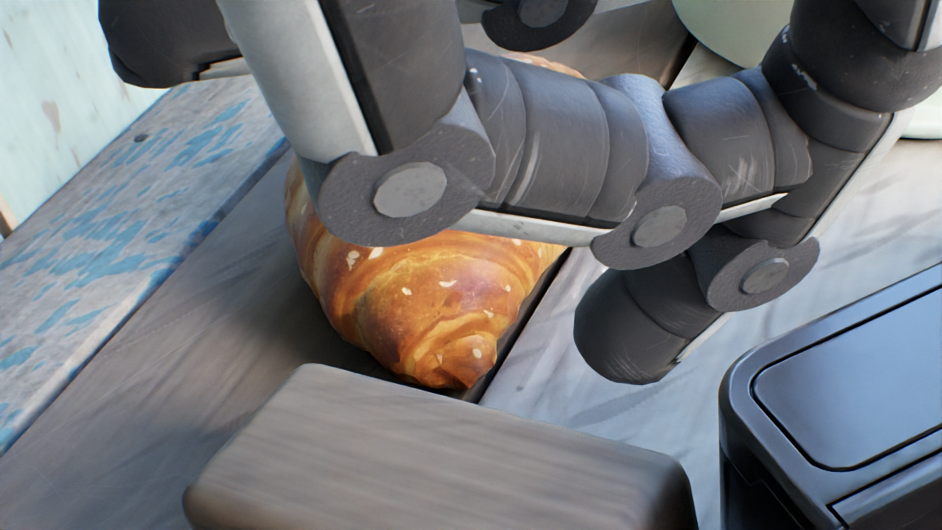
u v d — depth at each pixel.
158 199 0.420
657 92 0.143
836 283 0.325
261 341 0.350
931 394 0.216
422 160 0.115
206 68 0.147
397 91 0.105
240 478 0.256
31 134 0.429
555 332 0.330
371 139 0.109
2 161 0.419
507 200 0.126
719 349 0.314
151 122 0.464
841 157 0.143
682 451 0.289
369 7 0.097
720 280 0.157
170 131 0.456
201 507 0.254
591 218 0.134
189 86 0.482
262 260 0.381
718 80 0.144
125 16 0.140
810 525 0.202
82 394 0.346
